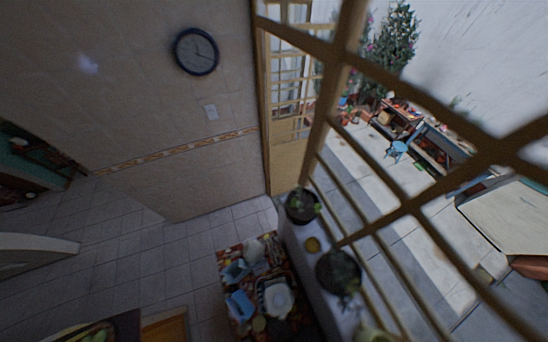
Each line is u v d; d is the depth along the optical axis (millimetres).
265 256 1048
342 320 483
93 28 521
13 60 504
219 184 1691
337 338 523
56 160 2125
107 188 2303
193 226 1975
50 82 577
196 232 1929
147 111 862
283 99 2918
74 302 1392
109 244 1787
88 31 521
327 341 732
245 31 752
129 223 1970
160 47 668
